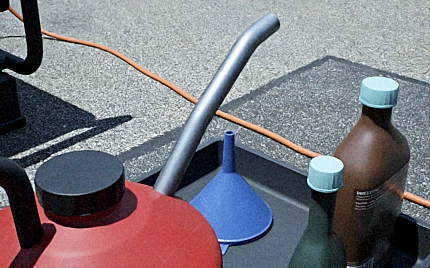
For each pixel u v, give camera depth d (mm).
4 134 995
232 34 1460
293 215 801
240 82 1202
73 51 1341
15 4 1655
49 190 418
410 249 727
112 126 1026
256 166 857
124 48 1363
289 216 799
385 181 610
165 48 1367
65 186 423
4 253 427
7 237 436
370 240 633
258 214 762
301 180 810
